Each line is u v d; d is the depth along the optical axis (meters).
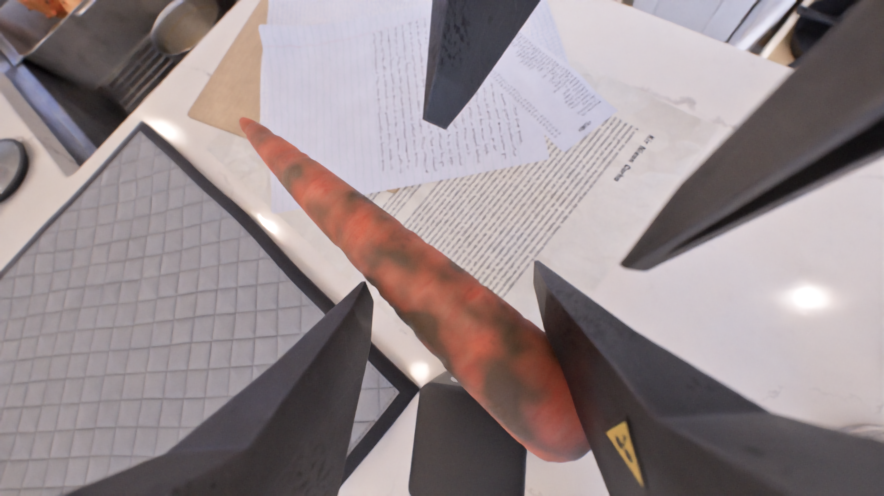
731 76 0.256
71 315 0.318
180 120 0.364
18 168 0.382
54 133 0.467
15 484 0.281
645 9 0.805
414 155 0.289
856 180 0.222
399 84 0.311
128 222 0.334
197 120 0.357
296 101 0.329
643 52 0.276
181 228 0.317
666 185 0.245
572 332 0.072
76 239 0.340
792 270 0.216
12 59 0.585
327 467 0.075
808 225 0.221
